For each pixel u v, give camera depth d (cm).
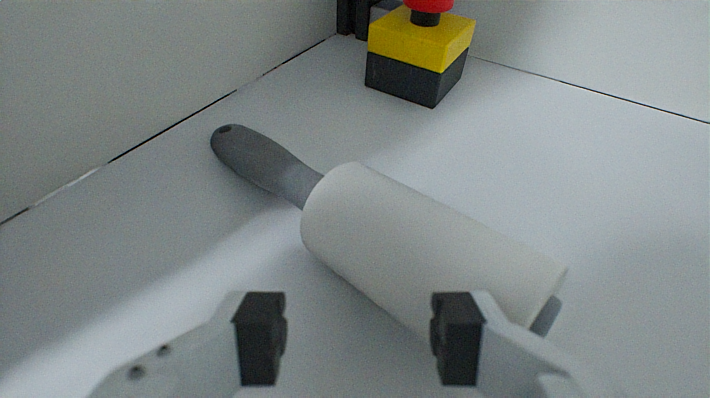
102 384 6.3
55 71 19.5
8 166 19.4
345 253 15.0
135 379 6.4
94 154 23.1
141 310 17.1
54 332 16.2
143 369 6.5
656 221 22.8
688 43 28.9
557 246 21.0
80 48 20.0
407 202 14.6
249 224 21.0
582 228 22.1
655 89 31.9
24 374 14.9
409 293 13.0
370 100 31.2
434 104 30.2
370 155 26.0
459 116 30.1
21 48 17.9
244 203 22.1
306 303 17.8
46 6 18.1
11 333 16.1
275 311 8.9
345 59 36.3
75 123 21.4
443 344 9.0
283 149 21.6
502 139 28.2
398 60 29.5
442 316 8.7
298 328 16.9
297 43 35.7
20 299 17.2
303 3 34.1
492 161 26.2
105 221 20.6
